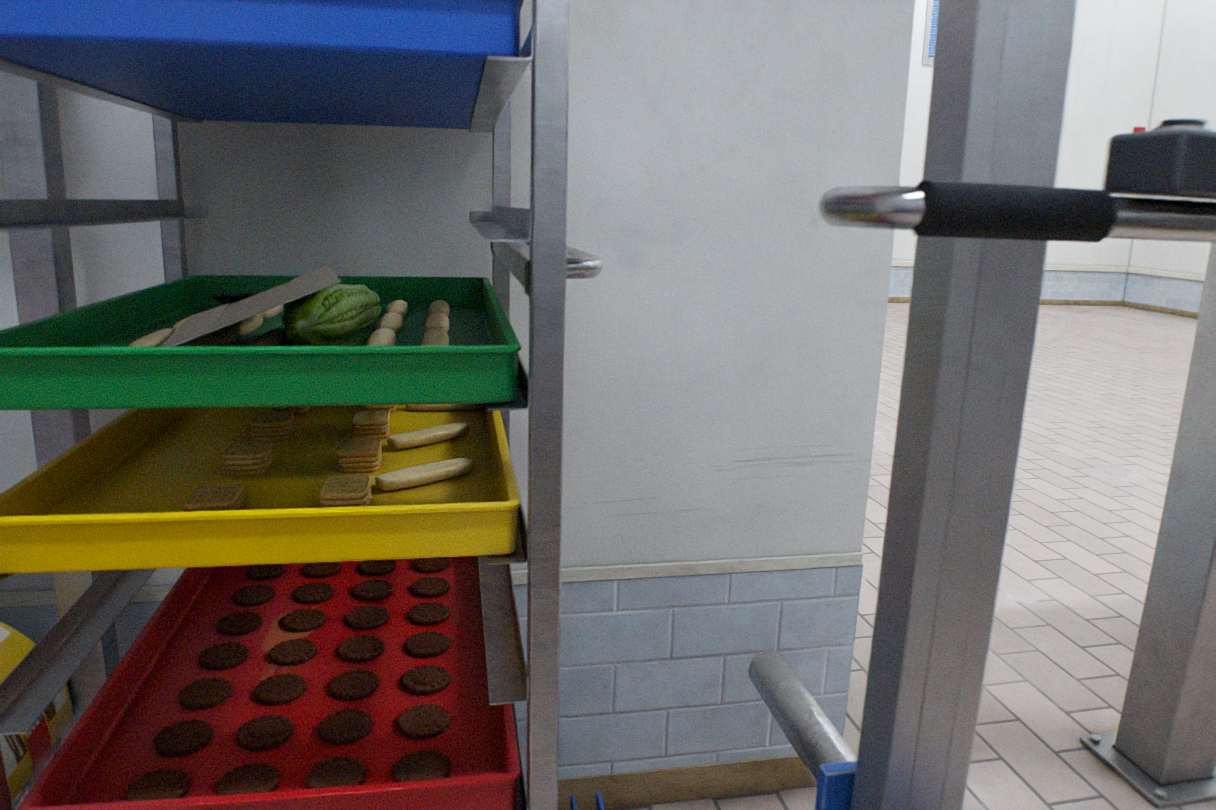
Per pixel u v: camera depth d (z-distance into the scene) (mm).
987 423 718
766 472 1421
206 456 877
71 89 758
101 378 579
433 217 1227
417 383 620
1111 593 2440
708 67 1249
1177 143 446
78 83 722
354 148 1185
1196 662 1515
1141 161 470
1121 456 3893
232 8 541
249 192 1173
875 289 1381
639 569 1410
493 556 665
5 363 565
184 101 869
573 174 1250
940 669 769
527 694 685
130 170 1138
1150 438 4237
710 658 1478
